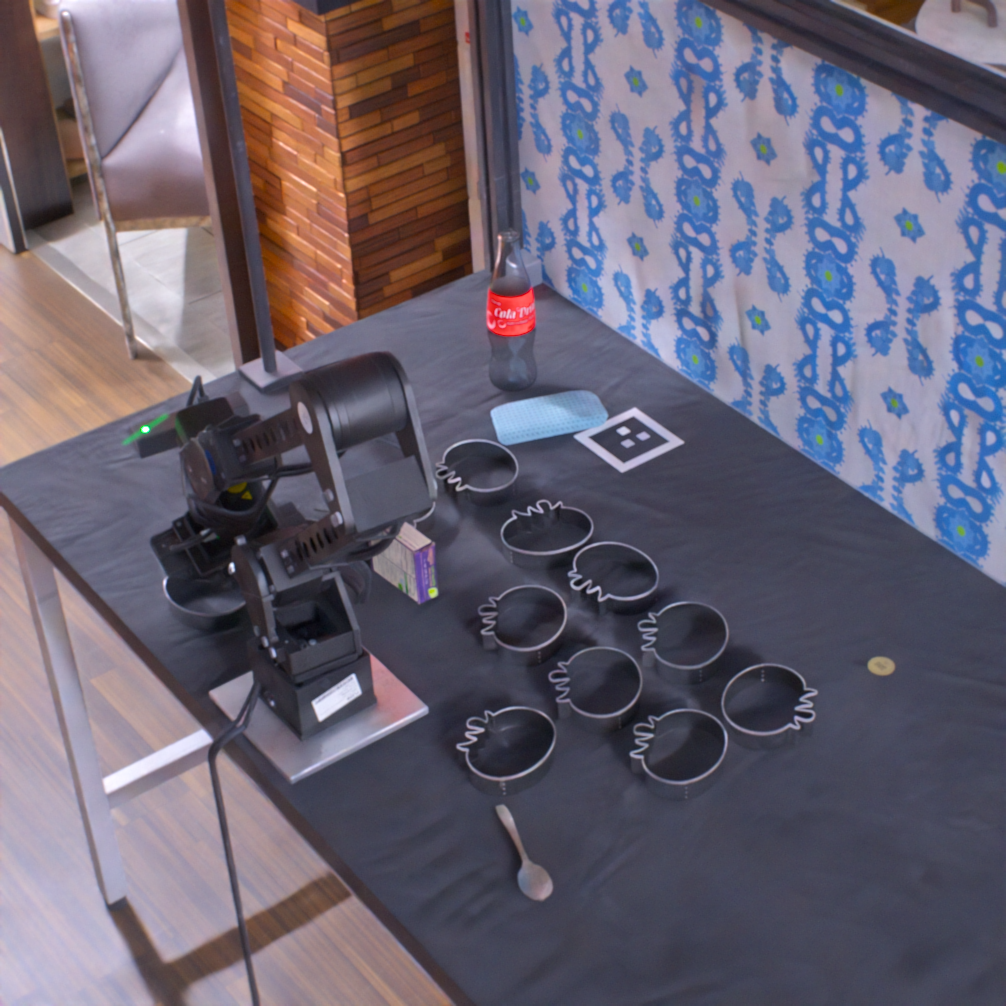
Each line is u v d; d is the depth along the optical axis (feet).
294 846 9.691
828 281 7.308
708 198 7.703
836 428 7.612
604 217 8.339
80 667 10.783
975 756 6.525
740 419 8.054
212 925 9.333
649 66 7.683
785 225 7.385
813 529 7.481
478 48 8.394
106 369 13.045
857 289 7.193
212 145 10.920
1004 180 6.398
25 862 9.703
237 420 6.521
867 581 7.233
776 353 7.735
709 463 7.833
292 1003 8.959
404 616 7.204
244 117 10.853
